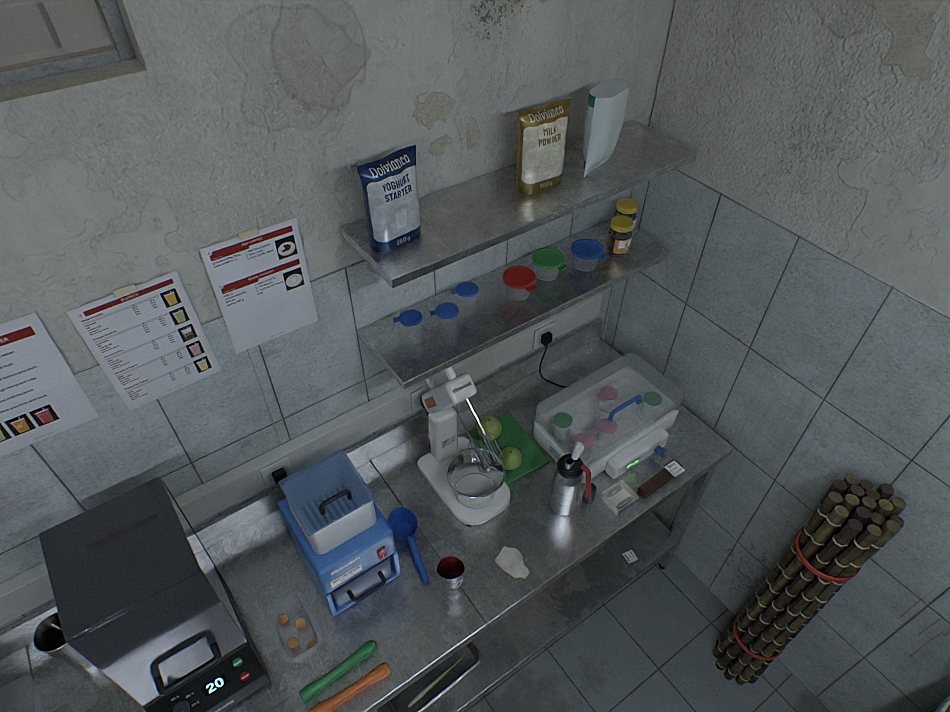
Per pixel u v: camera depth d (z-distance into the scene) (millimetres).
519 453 1966
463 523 1882
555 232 1931
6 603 1493
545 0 1424
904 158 1359
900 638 1903
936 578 1715
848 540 1640
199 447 1608
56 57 1039
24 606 1531
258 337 1506
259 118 1208
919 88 1284
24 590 1501
